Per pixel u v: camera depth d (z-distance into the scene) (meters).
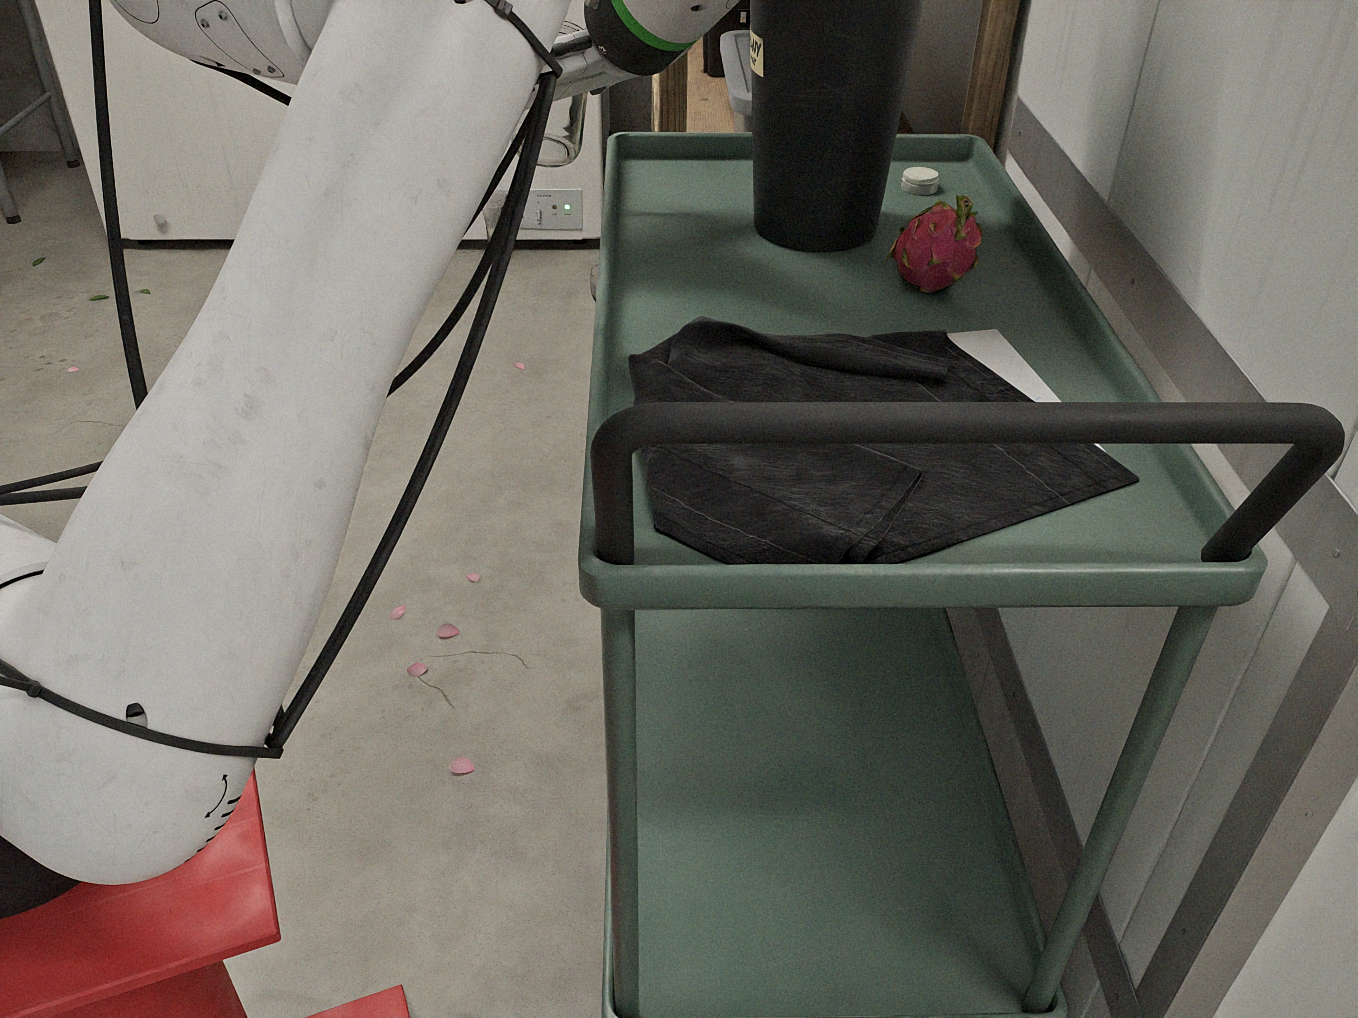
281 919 1.429
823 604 0.745
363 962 1.384
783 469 0.860
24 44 3.323
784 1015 1.127
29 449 2.238
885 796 1.342
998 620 1.512
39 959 0.650
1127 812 0.920
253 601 0.508
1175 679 0.824
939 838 1.296
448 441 2.279
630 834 0.927
